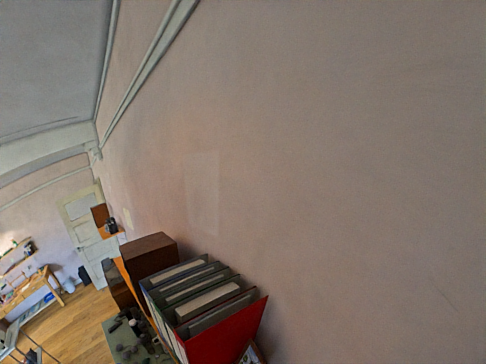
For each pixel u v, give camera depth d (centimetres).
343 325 32.5
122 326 162.1
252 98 12.7
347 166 13.5
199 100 17.8
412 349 19.6
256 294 53.2
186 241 70.5
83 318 270.4
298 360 52.0
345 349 34.7
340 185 16.8
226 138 24.1
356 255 22.5
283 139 17.0
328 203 20.8
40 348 161.2
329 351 39.4
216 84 12.8
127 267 59.9
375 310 24.3
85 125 59.5
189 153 35.0
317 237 27.0
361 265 22.7
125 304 173.5
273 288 45.6
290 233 31.5
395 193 10.7
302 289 37.6
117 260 122.1
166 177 51.6
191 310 45.5
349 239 21.9
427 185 6.6
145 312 82.5
